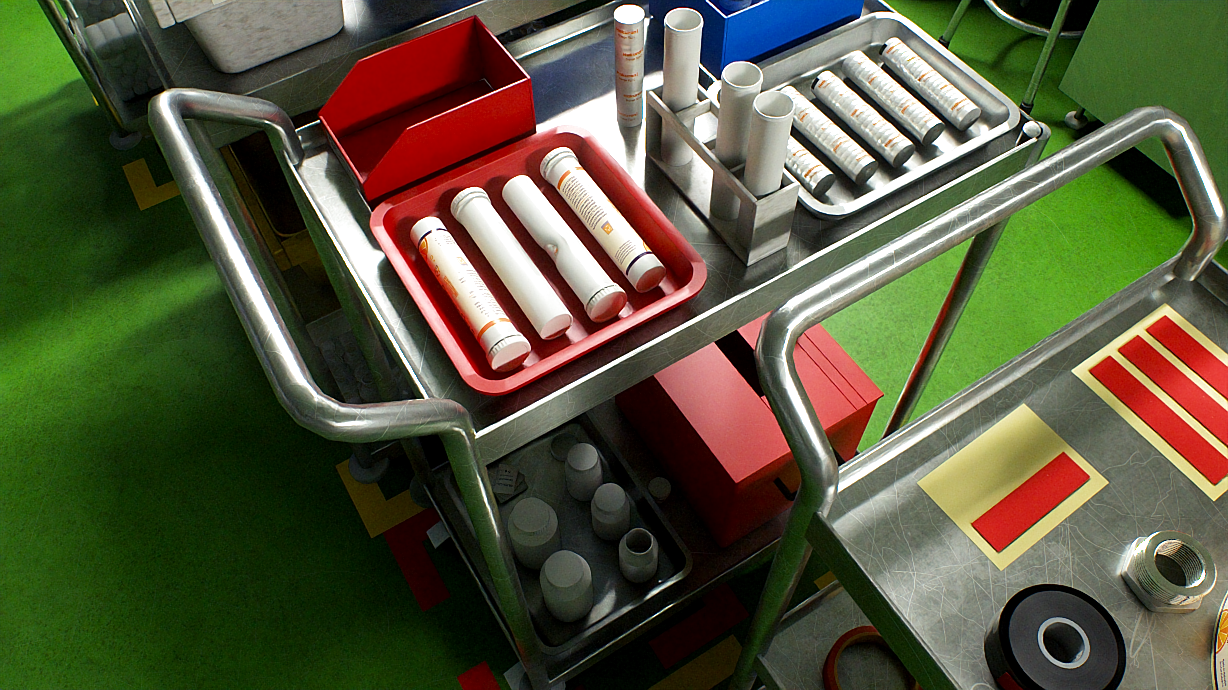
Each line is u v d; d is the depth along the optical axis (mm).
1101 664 551
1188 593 577
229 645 1456
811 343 1279
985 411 683
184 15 807
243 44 886
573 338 725
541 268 764
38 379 1744
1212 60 1647
